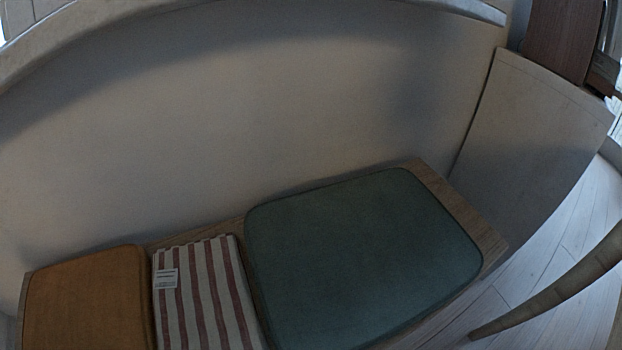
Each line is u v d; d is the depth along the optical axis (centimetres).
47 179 22.8
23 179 19.5
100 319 21.4
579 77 27.6
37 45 7.0
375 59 38.0
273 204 41.5
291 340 24.1
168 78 26.2
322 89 37.8
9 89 12.0
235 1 23.8
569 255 68.5
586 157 30.1
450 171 82.2
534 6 30.7
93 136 24.7
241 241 39.4
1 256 19.5
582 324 39.6
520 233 53.2
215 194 42.1
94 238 34.2
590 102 26.0
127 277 27.9
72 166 24.9
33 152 19.2
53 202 25.3
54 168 22.9
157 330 23.1
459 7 20.1
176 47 24.2
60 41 8.2
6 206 18.2
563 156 36.7
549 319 49.4
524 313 35.1
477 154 65.3
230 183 42.1
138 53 22.1
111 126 25.6
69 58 16.8
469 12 21.1
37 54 7.3
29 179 20.4
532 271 68.5
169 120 29.8
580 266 22.6
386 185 44.9
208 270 31.5
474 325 57.9
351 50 35.1
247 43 28.2
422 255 32.9
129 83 23.8
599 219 79.6
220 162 38.4
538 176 45.3
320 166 49.4
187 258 32.5
